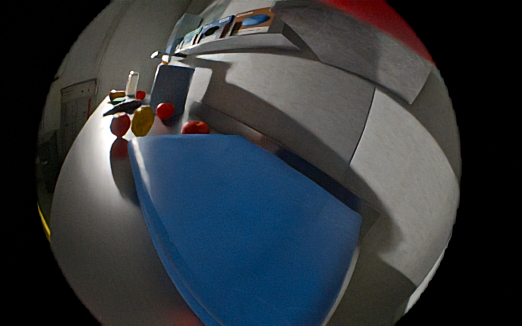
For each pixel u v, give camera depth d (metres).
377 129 0.216
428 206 0.118
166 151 0.178
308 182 0.231
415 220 0.146
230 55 0.470
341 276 0.087
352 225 0.161
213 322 0.062
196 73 0.643
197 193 0.138
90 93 0.660
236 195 0.152
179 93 0.512
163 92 0.475
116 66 0.804
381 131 0.210
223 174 0.178
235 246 0.098
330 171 0.302
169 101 0.502
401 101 0.159
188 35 0.564
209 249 0.090
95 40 0.337
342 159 0.281
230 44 0.403
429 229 0.101
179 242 0.086
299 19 0.126
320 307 0.060
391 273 0.165
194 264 0.077
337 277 0.086
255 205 0.145
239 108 0.466
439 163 0.093
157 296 0.078
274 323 0.051
